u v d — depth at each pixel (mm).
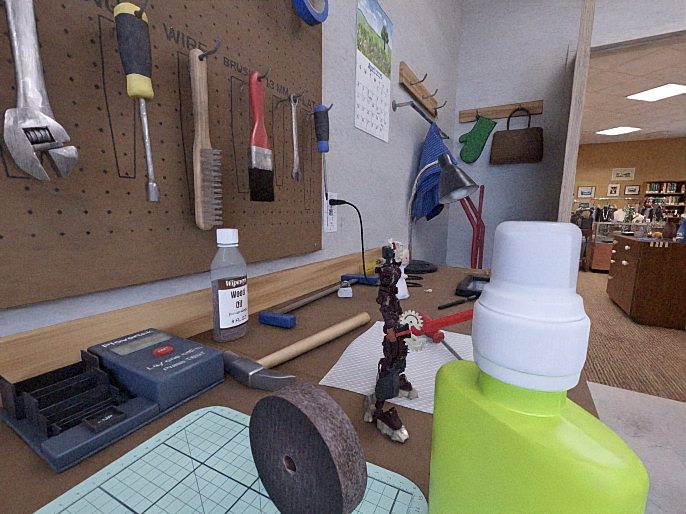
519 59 2011
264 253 665
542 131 1927
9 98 325
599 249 5815
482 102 2143
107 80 397
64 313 399
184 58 480
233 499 226
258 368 377
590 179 8473
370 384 380
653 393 1975
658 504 1221
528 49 1982
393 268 287
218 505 221
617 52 1879
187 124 494
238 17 559
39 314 378
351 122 982
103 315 406
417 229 1683
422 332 275
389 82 1192
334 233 950
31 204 346
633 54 3654
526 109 1969
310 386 212
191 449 272
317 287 826
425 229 1819
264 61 620
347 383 382
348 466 181
